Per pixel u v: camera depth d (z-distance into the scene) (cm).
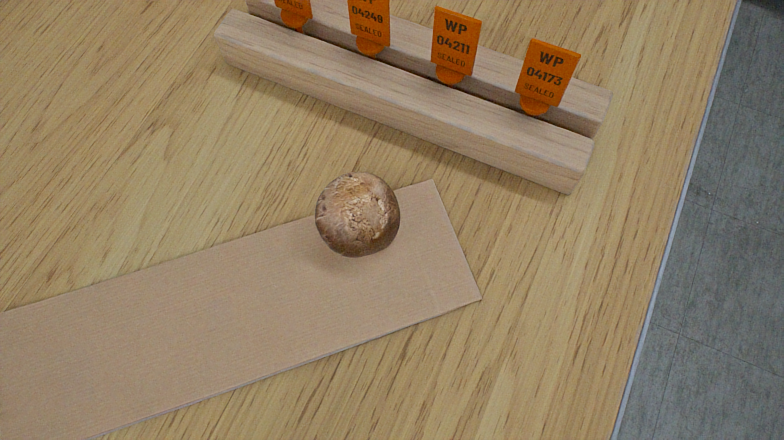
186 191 34.4
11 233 33.5
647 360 113.5
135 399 29.3
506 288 31.6
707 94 36.5
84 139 35.9
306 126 36.0
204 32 39.2
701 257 121.8
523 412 29.0
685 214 125.9
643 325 30.9
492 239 32.8
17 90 37.5
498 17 39.2
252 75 37.7
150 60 38.3
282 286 31.5
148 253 32.8
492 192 33.9
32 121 36.5
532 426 28.7
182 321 30.9
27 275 32.4
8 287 32.2
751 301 117.9
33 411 29.2
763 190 127.8
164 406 29.2
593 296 31.3
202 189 34.4
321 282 31.6
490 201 33.7
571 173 31.5
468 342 30.4
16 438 28.6
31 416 29.1
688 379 112.0
